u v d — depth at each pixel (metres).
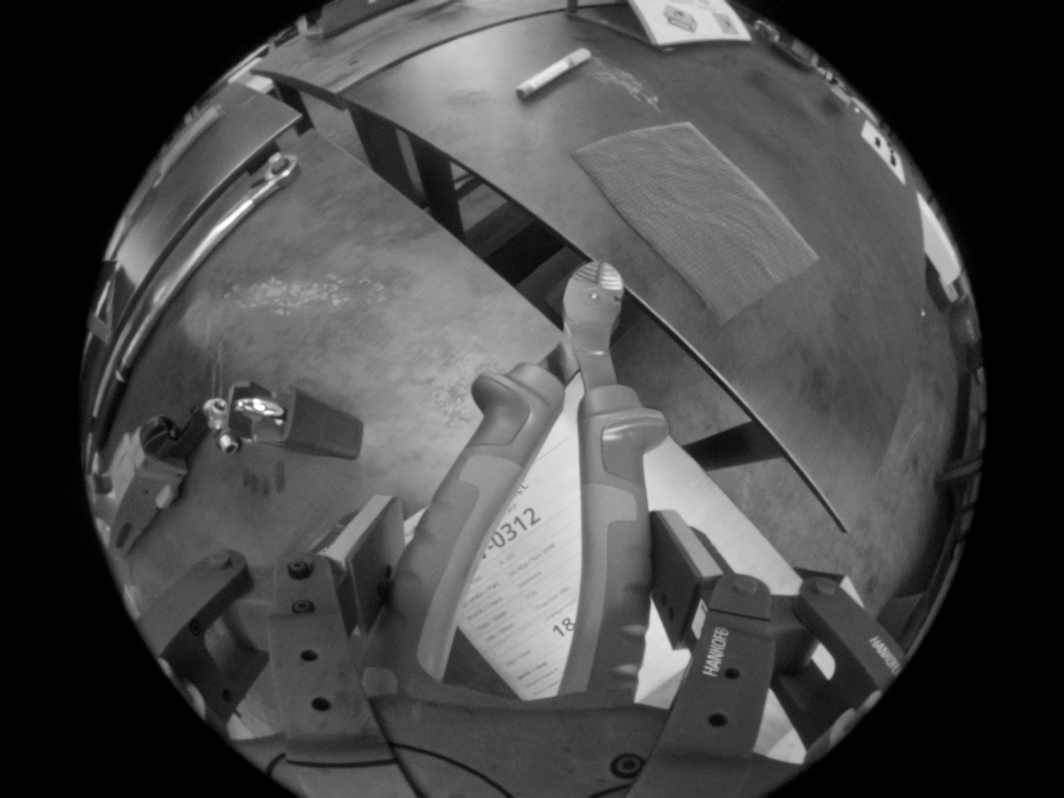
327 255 0.306
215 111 0.338
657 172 0.307
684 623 0.076
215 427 0.253
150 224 0.308
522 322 0.294
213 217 0.322
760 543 0.262
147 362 0.282
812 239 0.302
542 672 0.239
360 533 0.084
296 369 0.283
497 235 0.786
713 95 0.350
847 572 0.997
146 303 0.299
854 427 0.262
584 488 0.110
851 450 0.258
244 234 0.314
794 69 0.434
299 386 0.280
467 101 0.328
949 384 1.175
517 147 0.310
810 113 0.372
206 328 0.291
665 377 1.126
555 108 0.326
